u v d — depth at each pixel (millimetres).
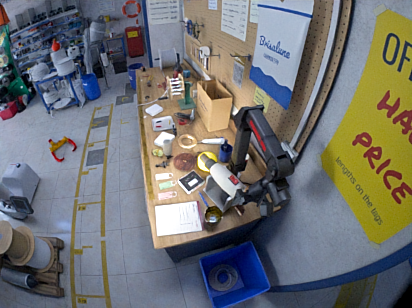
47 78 2665
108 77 4269
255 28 693
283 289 648
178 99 1498
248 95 909
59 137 2546
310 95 492
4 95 3232
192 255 1150
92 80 3171
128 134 2523
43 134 2631
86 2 4104
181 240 658
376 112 262
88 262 1184
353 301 468
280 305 783
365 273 199
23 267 970
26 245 856
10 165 1609
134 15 4703
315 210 522
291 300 788
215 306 690
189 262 1224
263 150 513
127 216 1579
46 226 1406
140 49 5241
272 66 578
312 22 389
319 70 427
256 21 666
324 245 442
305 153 578
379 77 232
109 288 1017
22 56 4101
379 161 257
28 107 3507
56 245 1164
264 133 514
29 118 3095
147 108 1381
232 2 796
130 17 4721
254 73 723
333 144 435
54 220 1477
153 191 855
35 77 2700
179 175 924
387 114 226
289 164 436
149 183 890
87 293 946
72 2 3947
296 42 432
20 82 3399
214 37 1154
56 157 2122
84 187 1836
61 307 770
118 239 1390
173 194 838
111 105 3175
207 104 1092
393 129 210
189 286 1057
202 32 1351
